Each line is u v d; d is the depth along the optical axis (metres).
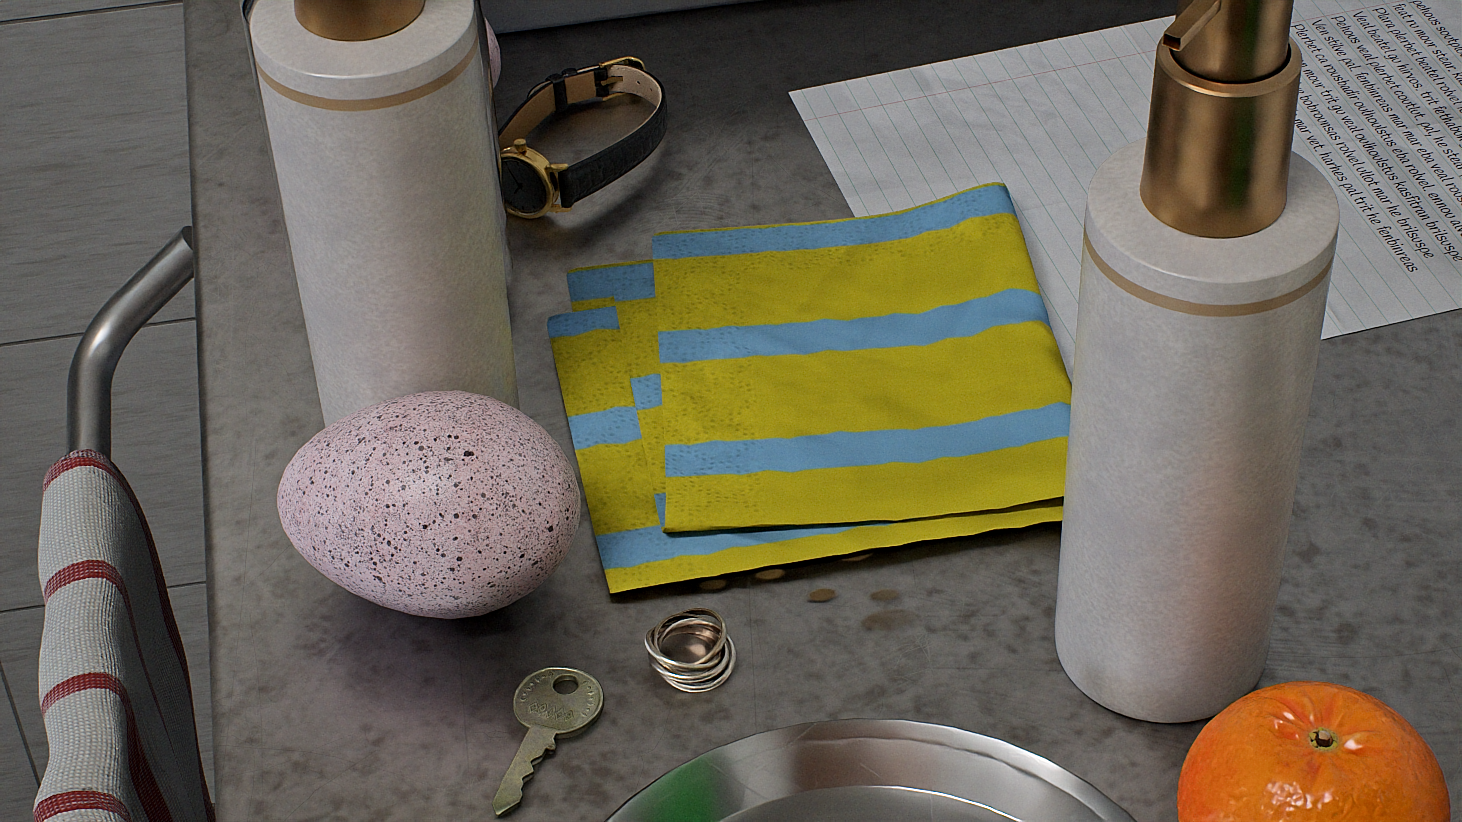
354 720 0.663
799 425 0.732
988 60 0.867
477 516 0.649
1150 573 0.618
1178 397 0.579
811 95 0.856
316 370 0.706
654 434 0.733
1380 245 0.789
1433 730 0.649
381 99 0.627
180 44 1.281
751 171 0.827
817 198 0.816
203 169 0.837
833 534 0.701
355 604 0.693
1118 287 0.570
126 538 0.794
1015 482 0.704
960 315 0.761
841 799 0.634
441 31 0.633
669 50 0.878
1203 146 0.548
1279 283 0.558
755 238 0.799
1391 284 0.776
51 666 0.745
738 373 0.749
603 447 0.731
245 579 0.701
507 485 0.652
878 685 0.666
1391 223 0.797
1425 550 0.695
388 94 0.626
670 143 0.839
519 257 0.799
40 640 1.535
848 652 0.675
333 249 0.661
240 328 0.778
